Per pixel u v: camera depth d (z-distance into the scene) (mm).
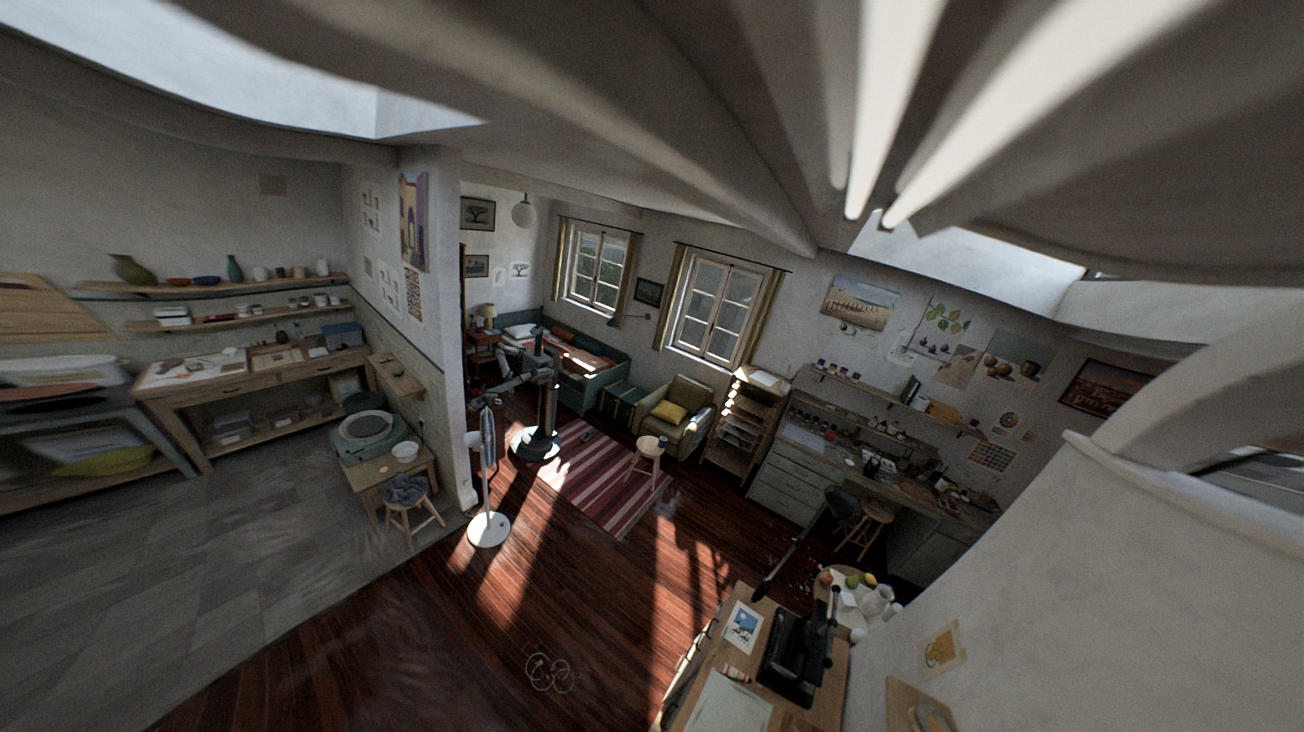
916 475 2504
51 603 1190
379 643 1349
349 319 2906
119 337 1555
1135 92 107
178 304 1688
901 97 157
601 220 4141
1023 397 2145
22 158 1294
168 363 1626
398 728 1050
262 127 1008
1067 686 459
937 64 156
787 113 221
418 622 1535
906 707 596
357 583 1597
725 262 3471
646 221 3777
